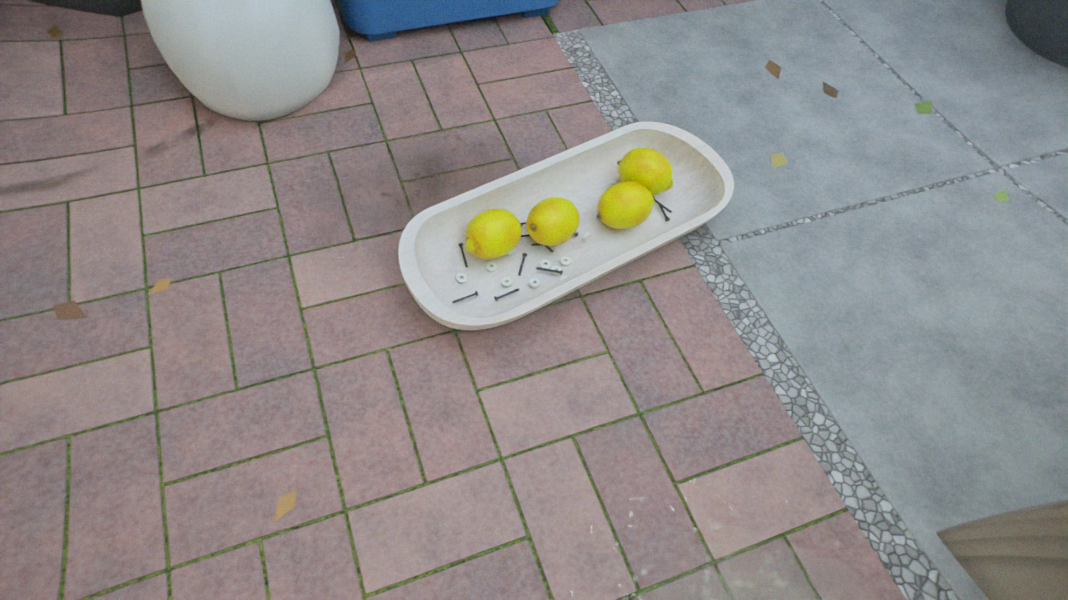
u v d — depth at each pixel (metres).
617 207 1.003
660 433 0.875
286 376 0.885
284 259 0.987
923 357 0.971
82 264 0.957
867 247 1.083
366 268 0.989
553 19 1.371
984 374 0.963
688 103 1.252
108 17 1.268
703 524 0.813
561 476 0.832
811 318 0.996
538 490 0.820
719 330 0.973
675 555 0.790
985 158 1.224
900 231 1.108
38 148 1.072
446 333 0.939
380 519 0.788
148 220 1.010
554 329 0.953
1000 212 1.147
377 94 1.205
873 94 1.307
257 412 0.851
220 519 0.775
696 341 0.960
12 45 1.198
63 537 0.756
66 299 0.924
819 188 1.151
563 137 1.178
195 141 1.108
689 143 1.093
